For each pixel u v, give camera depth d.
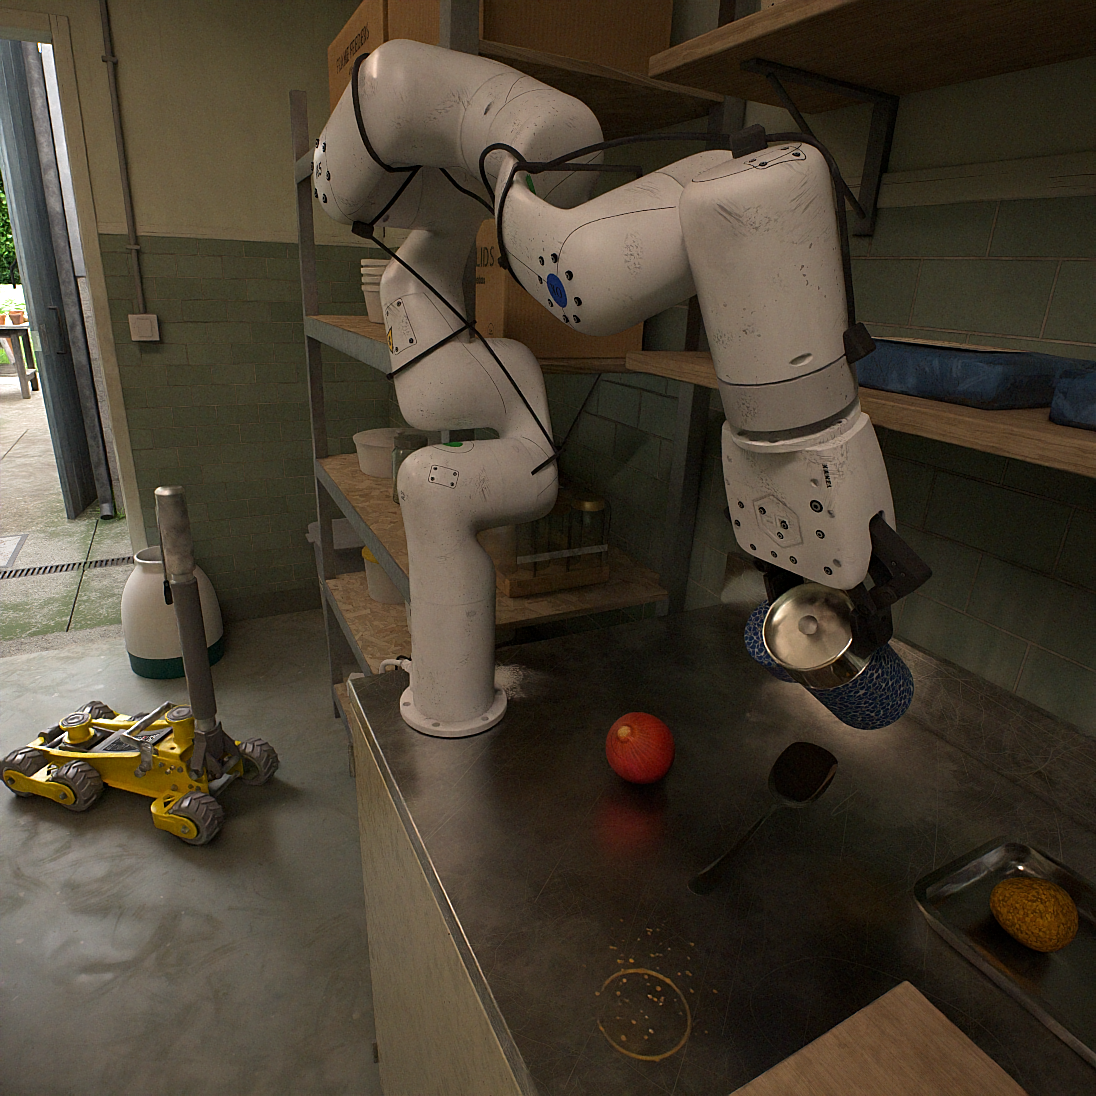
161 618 2.382
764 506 0.436
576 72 0.848
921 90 0.739
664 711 0.835
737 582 1.088
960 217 0.723
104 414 3.816
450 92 0.508
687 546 1.193
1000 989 0.505
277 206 2.455
